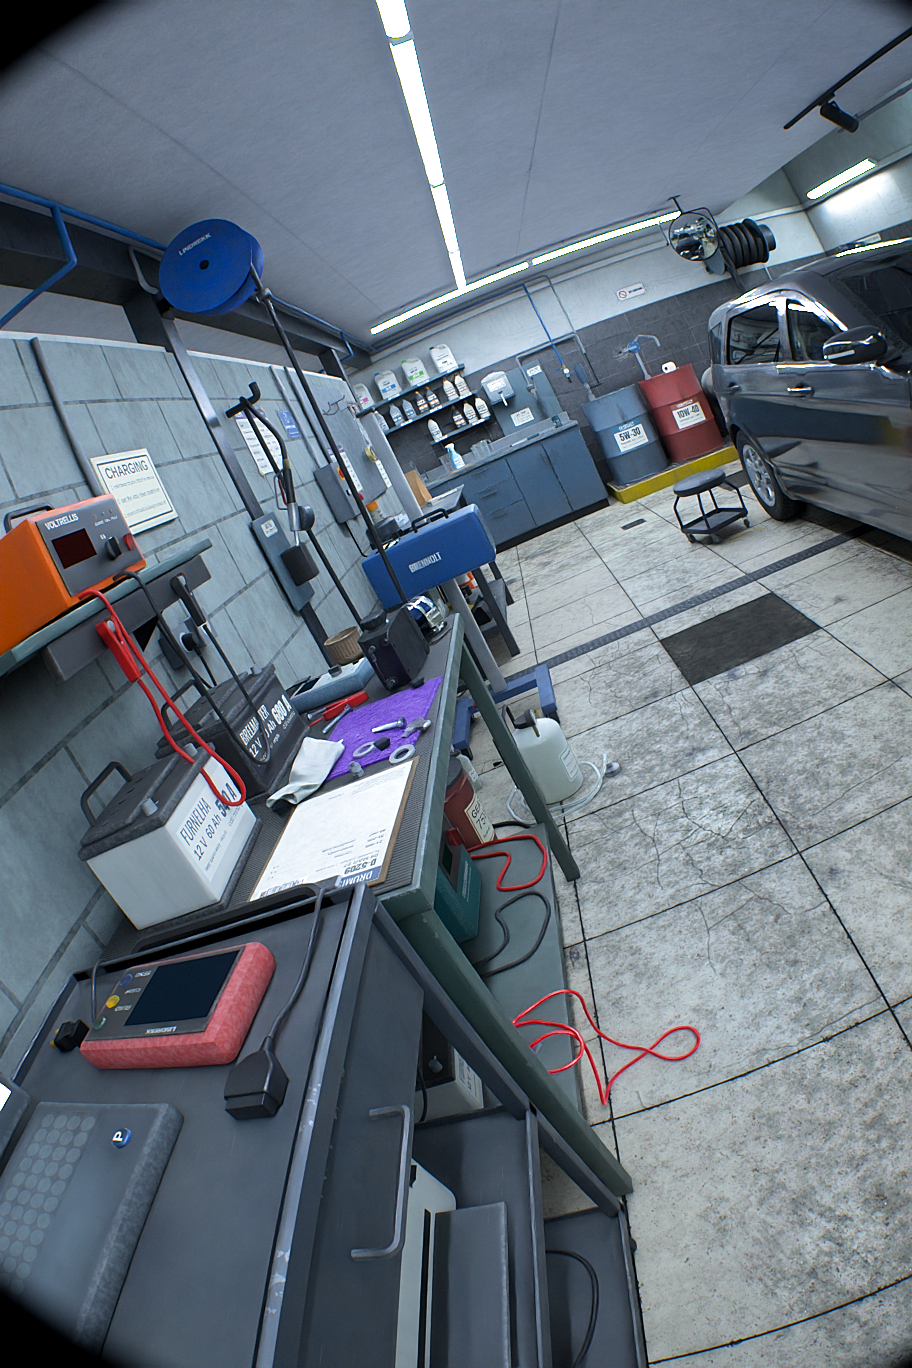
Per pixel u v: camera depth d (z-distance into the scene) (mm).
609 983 1656
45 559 893
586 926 1888
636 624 3757
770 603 3267
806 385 2902
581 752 2795
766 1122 1109
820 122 3360
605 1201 910
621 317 6850
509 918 1694
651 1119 1237
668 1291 849
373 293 4724
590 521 6684
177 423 2036
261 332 3593
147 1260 324
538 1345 473
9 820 898
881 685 2242
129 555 1133
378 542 2499
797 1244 833
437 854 907
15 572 893
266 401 3044
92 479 1430
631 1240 937
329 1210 377
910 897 1427
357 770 1148
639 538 5351
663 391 6520
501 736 1931
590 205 4466
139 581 1058
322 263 3452
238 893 953
